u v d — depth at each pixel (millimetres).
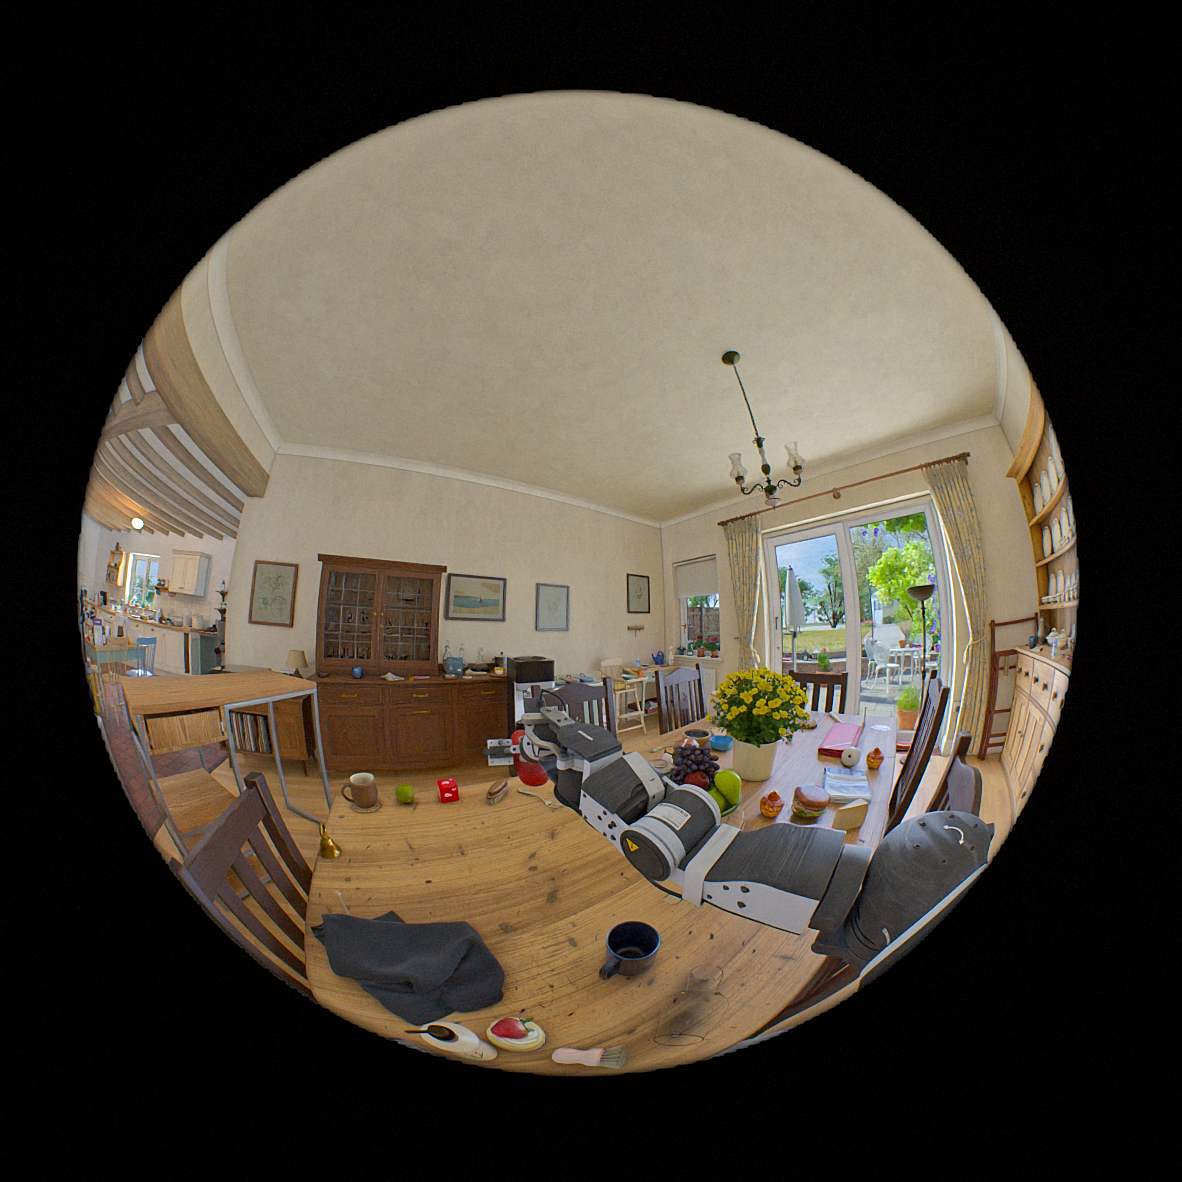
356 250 551
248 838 191
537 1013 112
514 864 491
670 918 318
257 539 1704
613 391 1780
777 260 654
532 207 565
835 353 1073
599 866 494
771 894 96
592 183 453
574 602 3446
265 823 270
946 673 1309
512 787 861
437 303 1007
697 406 1859
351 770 1738
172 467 957
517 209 568
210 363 537
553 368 1572
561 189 483
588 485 3261
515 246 758
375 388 1525
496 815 688
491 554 2967
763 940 203
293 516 1917
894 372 978
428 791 763
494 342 1332
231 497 1790
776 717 738
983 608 940
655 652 4083
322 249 450
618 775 250
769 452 2313
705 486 3151
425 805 681
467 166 303
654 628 4126
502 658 2677
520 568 3128
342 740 1614
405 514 2523
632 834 185
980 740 729
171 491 1206
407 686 1961
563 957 240
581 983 182
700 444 2344
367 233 486
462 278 890
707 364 1448
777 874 103
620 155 300
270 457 1720
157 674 1478
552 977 194
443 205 478
